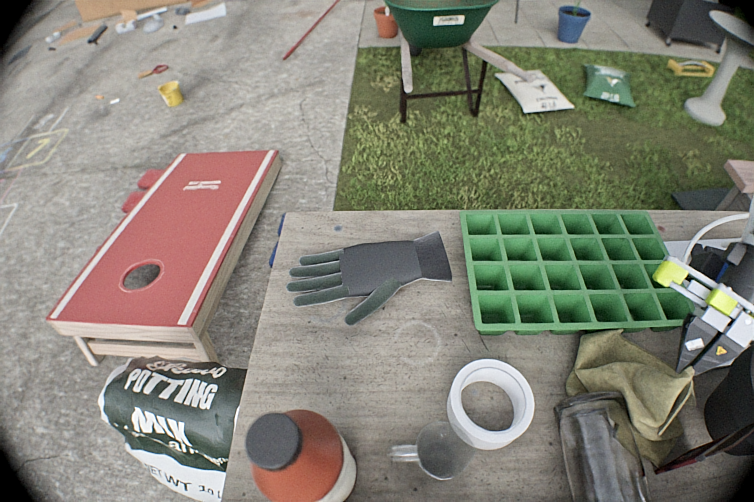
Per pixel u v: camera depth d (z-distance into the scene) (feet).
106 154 7.709
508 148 7.177
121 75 10.157
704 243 2.017
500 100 8.240
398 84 8.811
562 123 7.648
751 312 1.003
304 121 8.007
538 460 1.435
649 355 1.663
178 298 4.226
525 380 1.483
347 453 1.186
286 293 1.971
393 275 1.891
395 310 1.883
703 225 2.144
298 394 1.644
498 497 1.362
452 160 7.015
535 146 7.107
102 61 11.005
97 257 4.814
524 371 1.666
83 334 4.191
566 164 6.834
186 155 6.921
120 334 4.132
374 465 1.457
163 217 5.440
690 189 6.358
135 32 12.371
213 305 4.454
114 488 3.791
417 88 8.665
